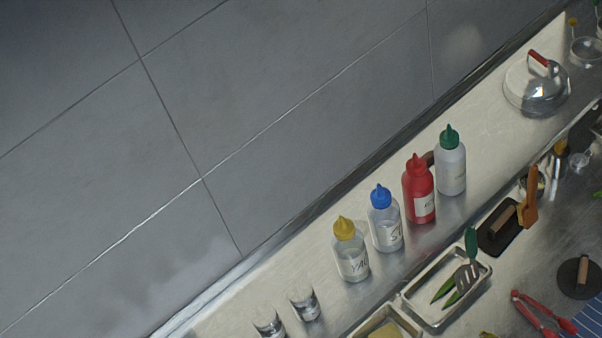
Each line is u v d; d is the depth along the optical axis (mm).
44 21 855
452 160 1383
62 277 1127
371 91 1425
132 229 1180
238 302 1425
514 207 2046
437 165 1419
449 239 1429
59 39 885
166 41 1009
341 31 1257
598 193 2051
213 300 1440
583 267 1868
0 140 906
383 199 1306
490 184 1481
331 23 1226
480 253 2035
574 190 2101
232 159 1253
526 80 1565
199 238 1316
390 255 1422
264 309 1295
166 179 1167
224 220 1337
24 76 879
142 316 1330
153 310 1343
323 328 1349
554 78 1552
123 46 960
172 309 1383
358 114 1439
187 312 1407
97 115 997
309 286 1307
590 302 1858
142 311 1322
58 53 895
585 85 1600
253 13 1090
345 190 1552
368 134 1507
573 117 1548
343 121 1417
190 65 1064
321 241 1479
